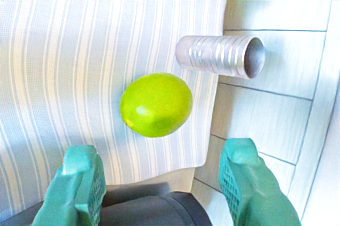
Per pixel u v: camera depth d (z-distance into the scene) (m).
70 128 0.211
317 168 0.319
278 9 0.366
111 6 0.211
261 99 0.385
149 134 0.208
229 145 0.126
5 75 0.170
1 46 0.164
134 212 0.213
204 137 0.335
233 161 0.121
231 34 0.430
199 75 0.303
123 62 0.231
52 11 0.181
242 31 0.413
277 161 0.362
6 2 0.159
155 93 0.197
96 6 0.202
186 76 0.289
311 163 0.320
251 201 0.099
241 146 0.122
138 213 0.213
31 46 0.177
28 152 0.191
